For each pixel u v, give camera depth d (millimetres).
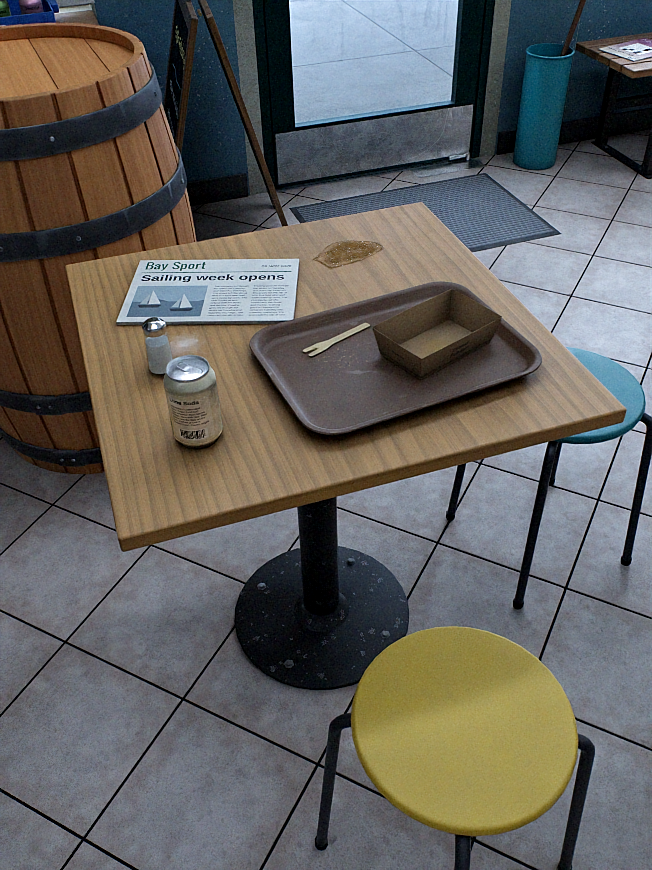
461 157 3583
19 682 1671
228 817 1453
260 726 1584
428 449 1074
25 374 1864
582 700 1609
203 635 1747
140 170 1722
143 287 1391
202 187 3288
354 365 1213
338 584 1718
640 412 1571
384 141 3433
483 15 3238
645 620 1747
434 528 1962
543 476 1557
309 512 1526
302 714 1601
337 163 3426
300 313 1330
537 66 3241
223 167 3276
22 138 1551
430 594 1814
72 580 1869
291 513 2011
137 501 1015
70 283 1421
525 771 1043
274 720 1593
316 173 3423
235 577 1864
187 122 3121
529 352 1205
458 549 1912
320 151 3369
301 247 1499
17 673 1687
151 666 1692
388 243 1502
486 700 1120
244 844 1417
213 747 1554
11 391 1918
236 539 1951
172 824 1446
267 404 1153
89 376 1214
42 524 2004
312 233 1539
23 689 1660
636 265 2876
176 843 1422
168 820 1452
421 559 1890
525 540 1926
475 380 1178
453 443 1081
